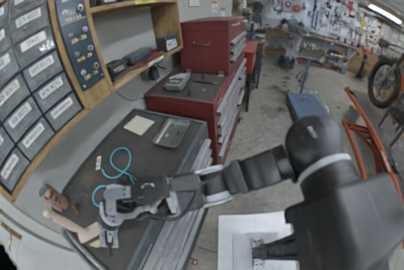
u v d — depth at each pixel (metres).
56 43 0.223
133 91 0.795
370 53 2.892
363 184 0.113
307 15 3.384
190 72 1.055
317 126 0.216
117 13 0.531
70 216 0.309
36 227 0.205
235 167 0.278
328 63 3.805
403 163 0.760
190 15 1.188
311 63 3.844
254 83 2.727
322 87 2.877
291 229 1.002
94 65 0.352
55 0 0.155
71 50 0.268
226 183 0.305
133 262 0.252
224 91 0.911
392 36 2.399
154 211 0.230
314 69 3.715
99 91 0.409
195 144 0.594
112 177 0.454
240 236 0.661
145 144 0.588
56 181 0.368
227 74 0.988
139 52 0.642
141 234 0.323
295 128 0.239
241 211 1.175
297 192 1.261
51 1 0.147
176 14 0.723
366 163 1.368
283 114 2.176
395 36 2.325
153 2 0.524
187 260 0.709
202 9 1.372
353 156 1.485
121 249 0.277
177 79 0.867
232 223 0.720
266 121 2.066
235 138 1.844
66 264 0.311
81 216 0.323
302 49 3.792
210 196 0.284
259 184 0.247
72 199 0.361
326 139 0.193
